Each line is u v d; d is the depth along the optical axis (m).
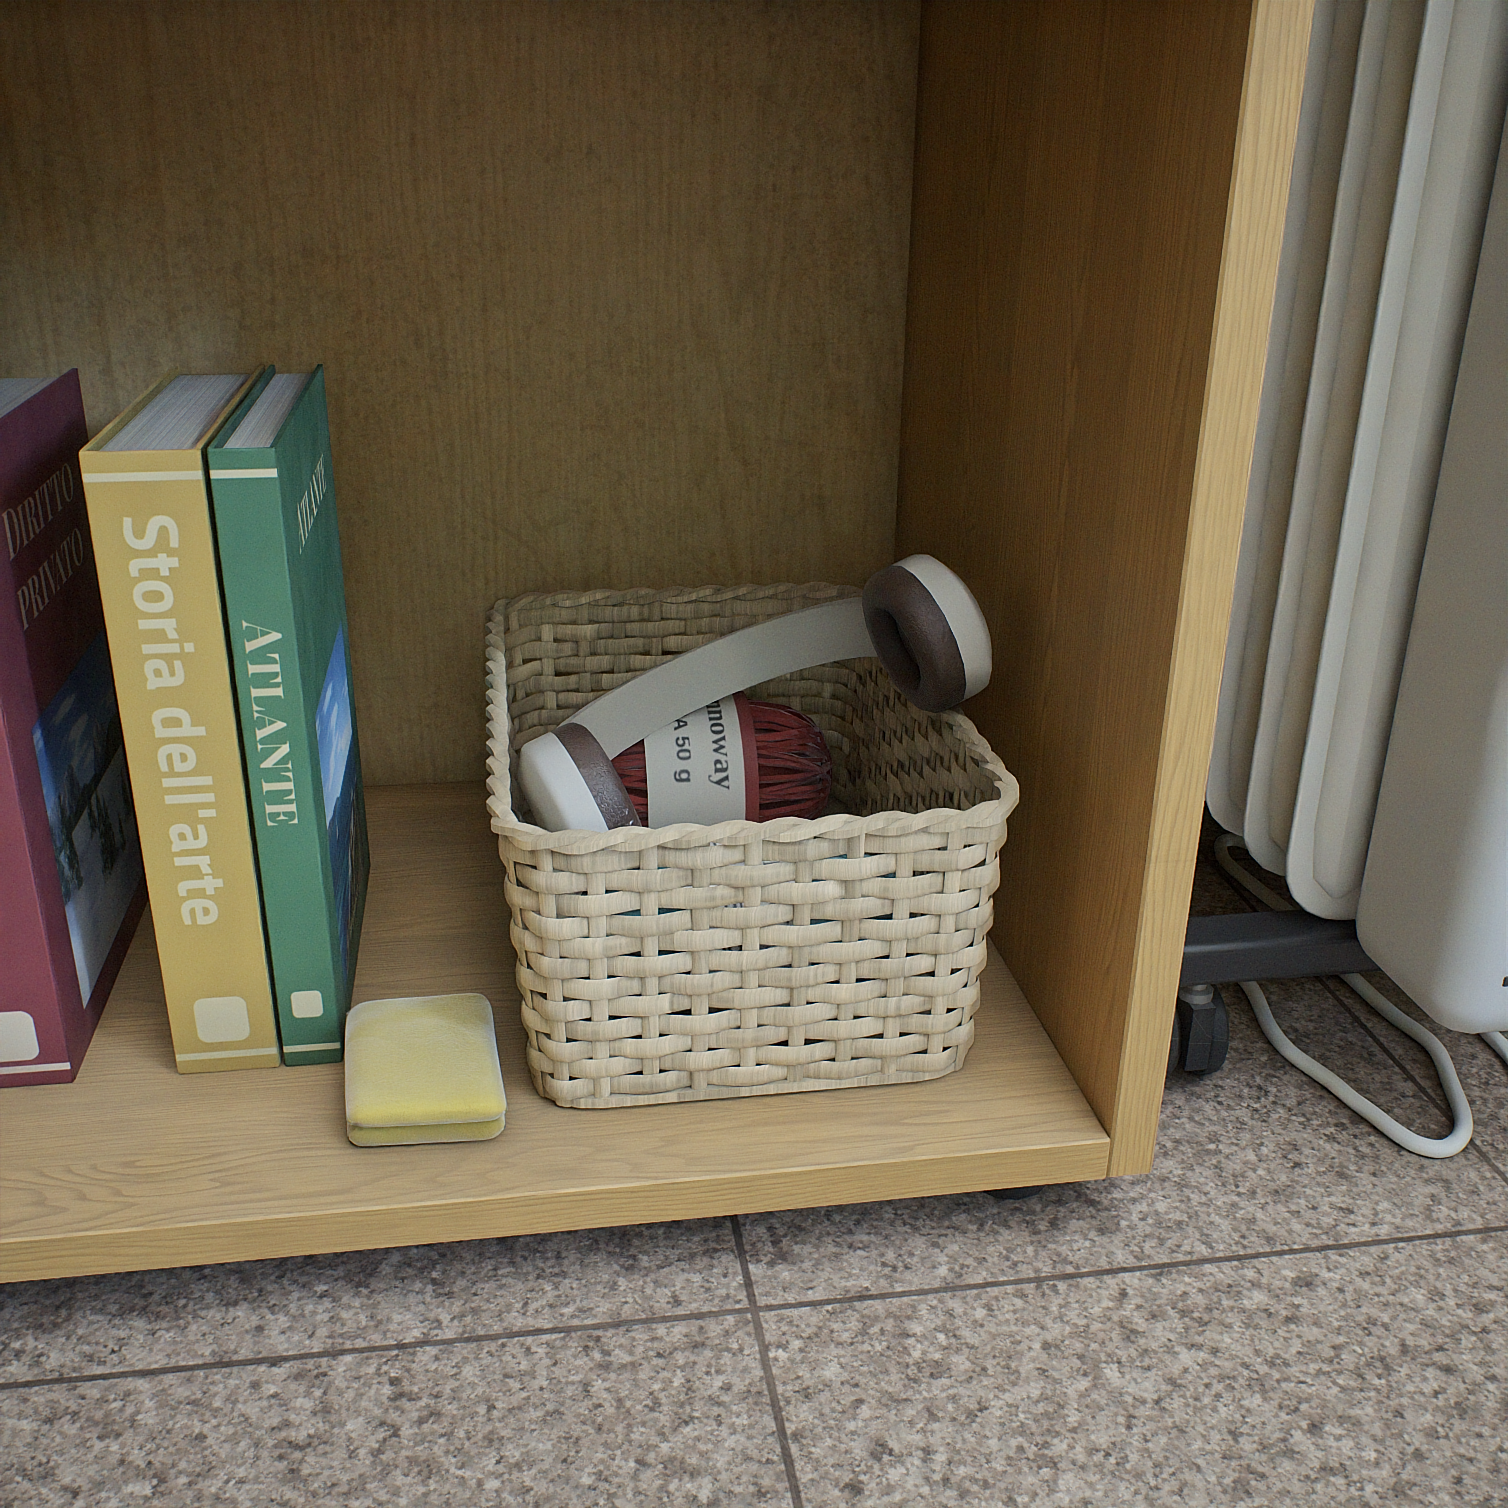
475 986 0.659
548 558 0.812
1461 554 0.541
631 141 0.738
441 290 0.751
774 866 0.543
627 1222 0.548
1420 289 0.548
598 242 0.754
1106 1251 0.583
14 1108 0.576
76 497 0.637
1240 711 0.699
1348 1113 0.665
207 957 0.579
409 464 0.782
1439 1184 0.622
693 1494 0.480
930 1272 0.572
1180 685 0.498
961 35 0.675
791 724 0.748
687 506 0.813
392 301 0.750
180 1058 0.594
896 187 0.766
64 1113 0.574
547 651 0.781
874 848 0.547
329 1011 0.596
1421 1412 0.513
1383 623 0.593
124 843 0.686
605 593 0.776
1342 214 0.579
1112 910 0.556
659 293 0.768
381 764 0.843
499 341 0.765
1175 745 0.506
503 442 0.785
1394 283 0.551
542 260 0.753
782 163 0.753
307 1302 0.553
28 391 0.616
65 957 0.589
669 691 0.729
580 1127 0.571
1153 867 0.524
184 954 0.577
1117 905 0.551
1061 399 0.579
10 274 0.718
